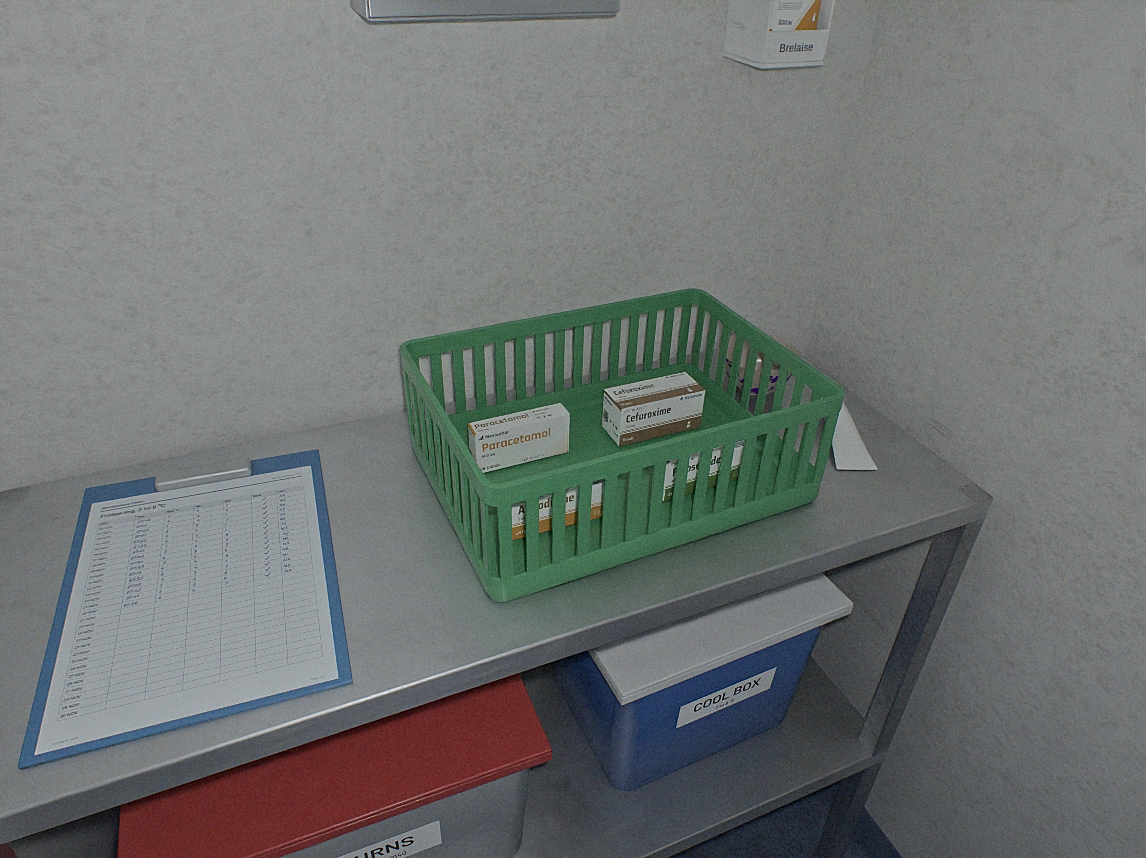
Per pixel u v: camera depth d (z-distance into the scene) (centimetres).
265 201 75.9
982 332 87.9
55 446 80.2
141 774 54.5
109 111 67.1
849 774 106.2
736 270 103.9
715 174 94.8
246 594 67.6
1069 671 86.6
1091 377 77.4
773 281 107.6
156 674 60.5
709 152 92.9
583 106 83.7
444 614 66.9
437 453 73.8
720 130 91.9
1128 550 77.5
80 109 66.2
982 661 97.8
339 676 60.9
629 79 84.2
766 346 82.7
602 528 68.3
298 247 79.5
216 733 57.0
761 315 110.0
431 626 65.8
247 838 72.0
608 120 85.7
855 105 97.7
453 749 80.0
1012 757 96.6
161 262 75.0
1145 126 68.2
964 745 103.7
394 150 78.2
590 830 96.5
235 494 78.5
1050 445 83.0
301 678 60.6
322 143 75.2
